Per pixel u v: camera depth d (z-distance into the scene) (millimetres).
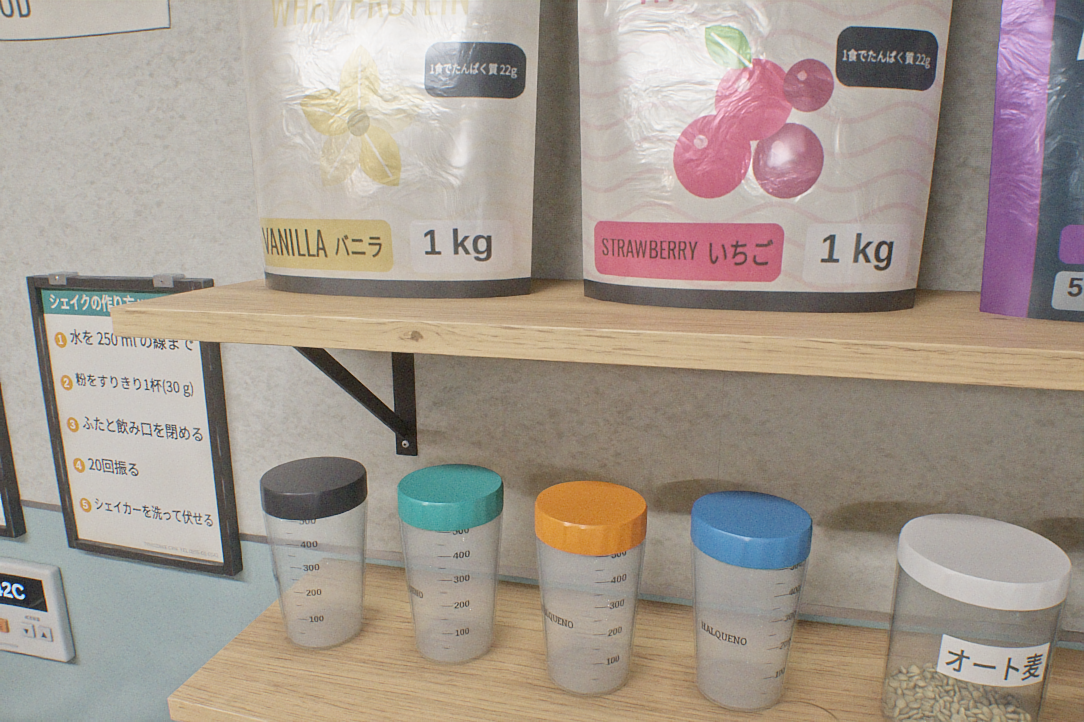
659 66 454
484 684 572
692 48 445
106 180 739
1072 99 410
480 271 515
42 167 755
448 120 490
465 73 487
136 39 695
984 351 357
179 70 691
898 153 437
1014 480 590
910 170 442
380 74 492
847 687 565
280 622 654
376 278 518
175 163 714
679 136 451
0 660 946
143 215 737
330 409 733
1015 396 576
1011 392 576
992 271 453
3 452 845
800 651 613
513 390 680
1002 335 385
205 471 776
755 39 434
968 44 530
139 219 739
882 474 616
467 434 702
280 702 548
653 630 644
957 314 452
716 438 643
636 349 399
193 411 762
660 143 457
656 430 655
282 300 506
